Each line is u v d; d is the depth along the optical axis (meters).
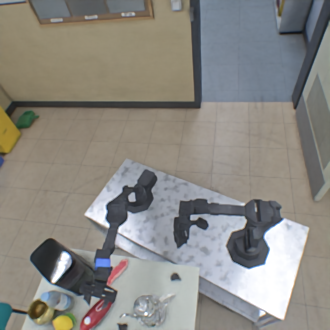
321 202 2.049
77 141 2.876
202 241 1.386
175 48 2.339
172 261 1.351
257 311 1.570
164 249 1.393
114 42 2.398
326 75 1.889
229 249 1.331
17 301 1.975
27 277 2.071
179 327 1.076
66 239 2.210
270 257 1.287
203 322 1.709
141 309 0.903
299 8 3.140
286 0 3.096
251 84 2.969
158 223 1.485
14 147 2.980
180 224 1.043
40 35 2.477
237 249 1.280
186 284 1.167
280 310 1.153
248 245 1.201
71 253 1.115
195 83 2.607
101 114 3.076
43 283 1.270
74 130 2.988
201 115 2.809
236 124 2.657
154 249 1.401
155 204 1.559
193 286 1.157
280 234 1.343
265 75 3.021
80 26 2.328
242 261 1.288
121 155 2.658
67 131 2.997
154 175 1.623
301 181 2.179
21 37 2.533
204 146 2.557
